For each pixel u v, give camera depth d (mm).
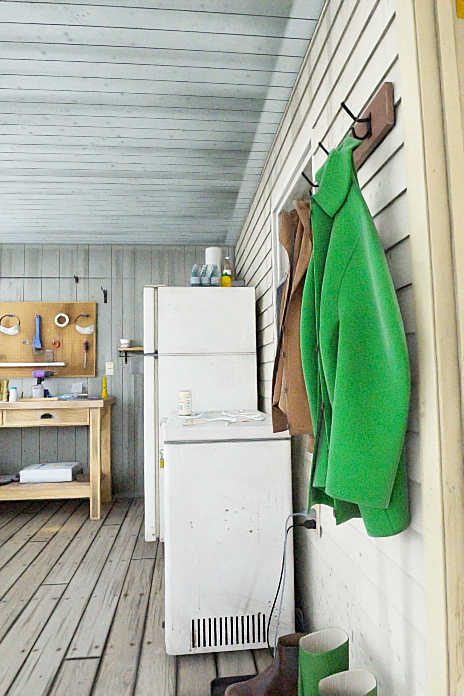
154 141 2221
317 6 1408
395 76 950
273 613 1582
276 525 1607
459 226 829
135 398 3826
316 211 986
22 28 1470
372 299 917
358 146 996
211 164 2477
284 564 1517
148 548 2628
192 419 1834
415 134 866
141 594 2056
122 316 3867
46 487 3180
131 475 3774
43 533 2903
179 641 1540
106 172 2545
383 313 846
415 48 866
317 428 976
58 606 1949
